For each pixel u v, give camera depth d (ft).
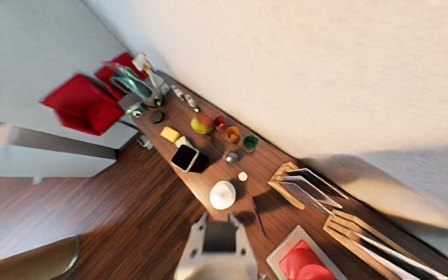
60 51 2.999
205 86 1.737
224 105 1.814
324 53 0.510
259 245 1.248
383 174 0.795
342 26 0.418
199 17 0.820
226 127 1.893
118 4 1.572
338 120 0.711
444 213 0.713
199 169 1.562
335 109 0.671
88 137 4.506
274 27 0.561
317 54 0.530
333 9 0.403
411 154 0.586
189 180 1.664
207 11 0.740
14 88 2.829
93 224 4.686
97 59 3.536
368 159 0.783
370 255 0.896
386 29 0.364
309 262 0.945
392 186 0.822
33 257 3.576
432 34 0.322
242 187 1.501
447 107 0.400
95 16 3.081
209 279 0.183
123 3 1.448
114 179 5.324
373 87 0.488
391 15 0.341
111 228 4.494
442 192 0.626
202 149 1.818
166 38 1.396
